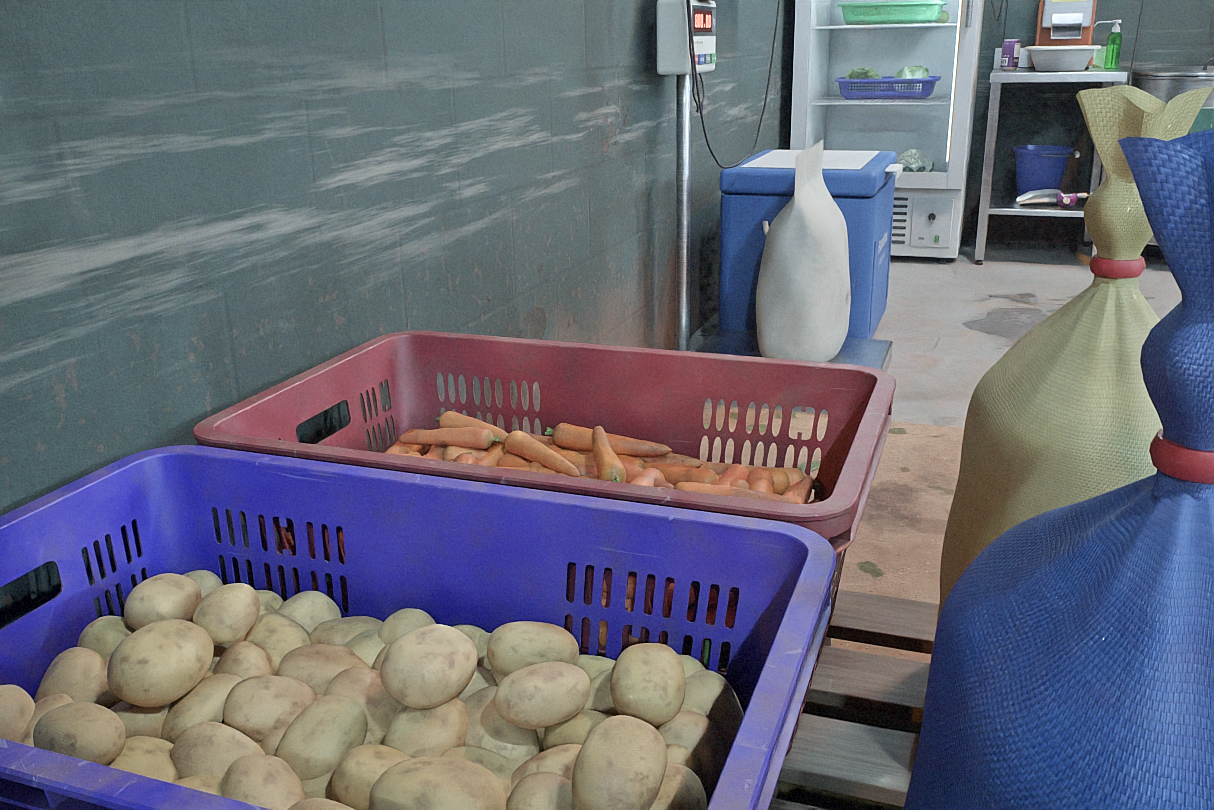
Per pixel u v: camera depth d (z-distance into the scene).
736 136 3.548
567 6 2.116
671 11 2.477
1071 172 4.467
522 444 1.321
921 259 4.297
